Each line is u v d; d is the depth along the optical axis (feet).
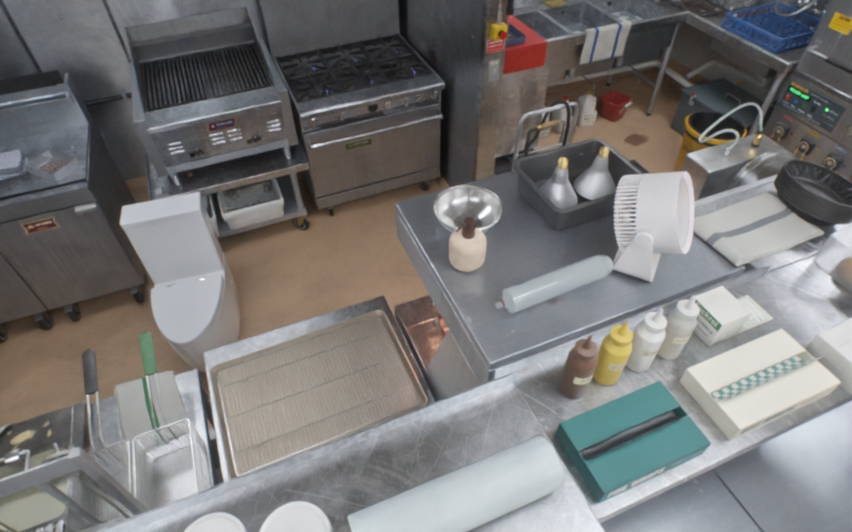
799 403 3.620
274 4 11.108
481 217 5.127
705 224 4.935
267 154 11.034
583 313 4.329
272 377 6.109
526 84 10.347
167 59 10.812
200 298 9.024
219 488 2.635
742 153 7.156
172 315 8.779
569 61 13.002
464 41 9.828
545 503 2.641
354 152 11.434
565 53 12.794
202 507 2.648
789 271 4.613
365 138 11.305
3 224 8.640
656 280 4.563
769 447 5.060
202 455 5.426
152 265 9.150
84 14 10.610
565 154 5.394
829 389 3.691
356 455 2.824
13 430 5.814
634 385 3.868
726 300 4.042
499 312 4.348
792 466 4.933
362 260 11.644
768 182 5.473
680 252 4.230
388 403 5.942
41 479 2.818
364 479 2.735
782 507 4.686
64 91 9.521
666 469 3.393
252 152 10.395
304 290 11.072
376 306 6.906
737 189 5.391
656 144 14.523
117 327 10.471
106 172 10.243
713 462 3.470
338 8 11.666
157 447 5.468
